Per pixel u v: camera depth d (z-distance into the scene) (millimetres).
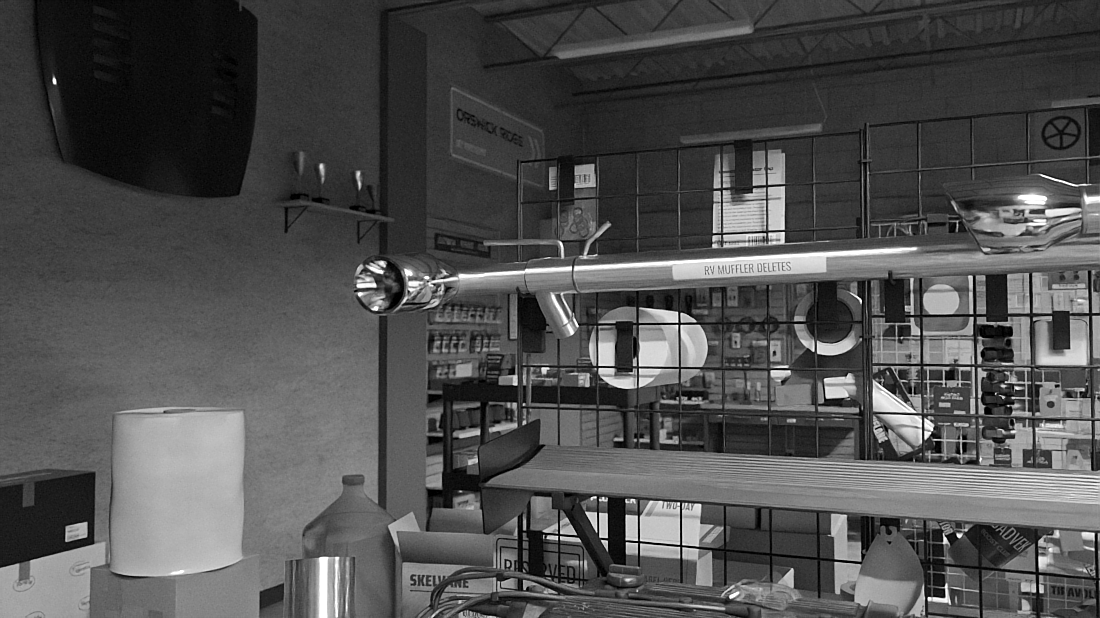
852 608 1209
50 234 4063
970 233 1316
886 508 1238
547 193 8924
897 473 1408
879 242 1395
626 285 1556
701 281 1504
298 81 5595
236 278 5090
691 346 1781
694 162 9300
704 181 9252
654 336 1646
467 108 7486
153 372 4562
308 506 5615
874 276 1403
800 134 8887
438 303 1598
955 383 3231
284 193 5462
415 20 6809
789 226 8902
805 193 8851
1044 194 1202
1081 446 3091
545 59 7548
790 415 1528
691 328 1821
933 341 8357
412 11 6368
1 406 3846
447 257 7136
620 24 8129
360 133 6162
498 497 1538
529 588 1380
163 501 2358
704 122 9271
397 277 1620
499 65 7718
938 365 1440
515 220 8275
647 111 9517
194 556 2386
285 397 5440
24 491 3569
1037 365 1385
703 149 9267
